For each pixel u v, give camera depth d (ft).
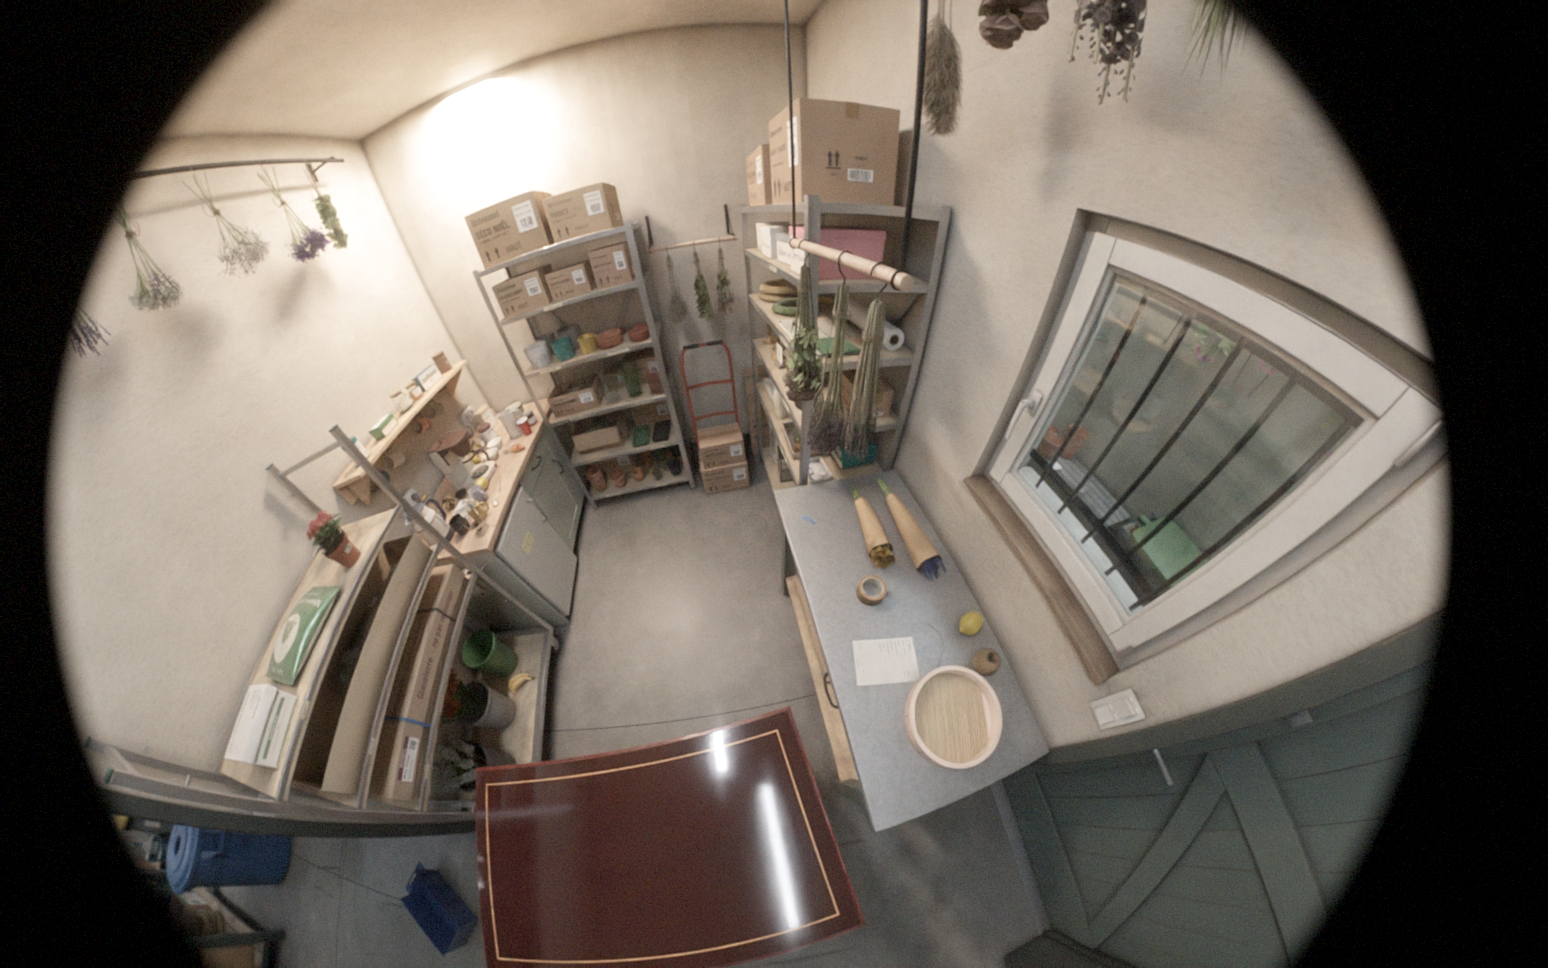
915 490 4.620
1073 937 1.805
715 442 7.846
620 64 2.919
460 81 2.267
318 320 2.568
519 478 5.607
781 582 6.782
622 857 2.273
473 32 1.446
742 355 7.930
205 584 1.205
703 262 6.073
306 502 2.496
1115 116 0.716
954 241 2.522
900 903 3.103
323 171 1.863
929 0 1.110
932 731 2.619
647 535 8.129
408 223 3.725
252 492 1.835
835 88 3.003
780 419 6.583
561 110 3.279
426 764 2.415
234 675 1.319
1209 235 0.626
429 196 3.550
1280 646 0.604
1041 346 2.161
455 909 2.694
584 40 2.432
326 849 2.788
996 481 3.173
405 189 3.255
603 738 5.122
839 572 3.921
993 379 2.682
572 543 7.601
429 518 4.165
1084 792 2.409
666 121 3.850
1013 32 0.596
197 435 1.156
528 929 1.704
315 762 1.564
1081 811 2.386
